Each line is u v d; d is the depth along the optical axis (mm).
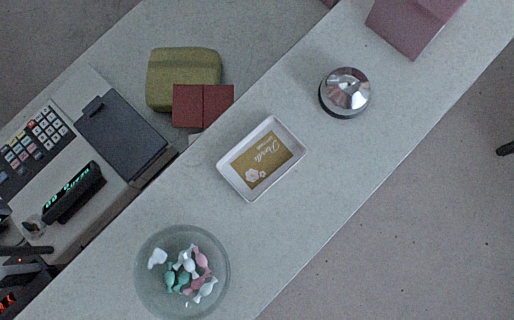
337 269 1637
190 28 1029
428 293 1608
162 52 946
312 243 625
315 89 673
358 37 689
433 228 1658
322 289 1623
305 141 656
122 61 1017
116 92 894
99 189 861
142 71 1010
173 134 976
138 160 862
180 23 1033
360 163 647
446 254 1636
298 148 652
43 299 619
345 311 1604
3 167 916
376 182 641
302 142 656
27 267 837
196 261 606
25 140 917
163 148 870
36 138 927
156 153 865
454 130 1735
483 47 680
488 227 1651
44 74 1838
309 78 677
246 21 1029
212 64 940
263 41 1017
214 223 635
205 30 1027
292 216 634
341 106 628
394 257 1640
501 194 1676
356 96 621
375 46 685
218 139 661
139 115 882
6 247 685
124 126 878
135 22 1037
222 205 640
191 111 906
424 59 679
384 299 1609
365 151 651
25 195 886
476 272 1618
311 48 688
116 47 1025
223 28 1027
